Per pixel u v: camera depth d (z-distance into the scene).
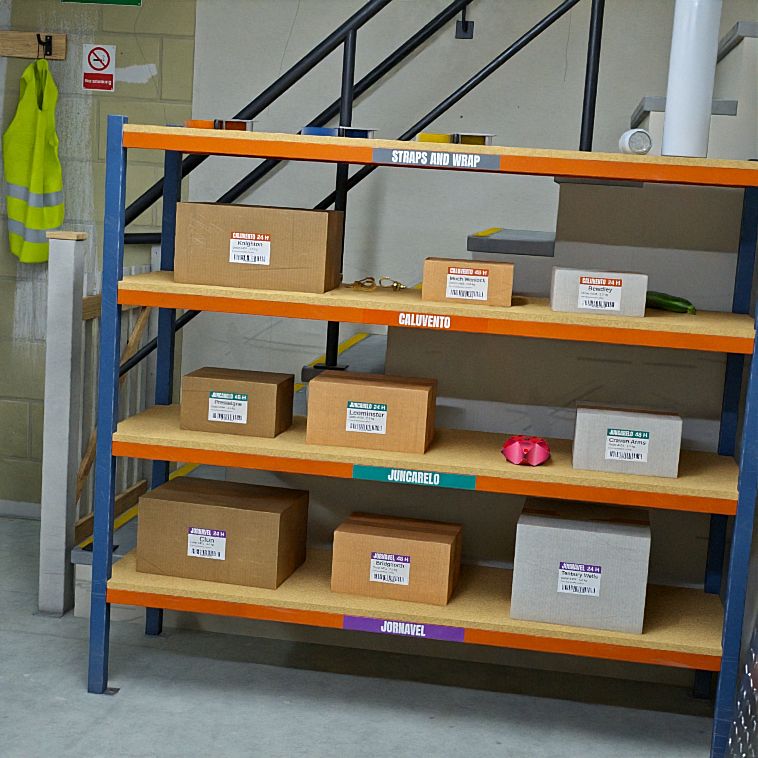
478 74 3.641
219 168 4.770
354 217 4.720
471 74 4.594
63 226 4.887
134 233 4.771
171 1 4.717
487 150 3.096
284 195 4.748
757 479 3.100
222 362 4.863
